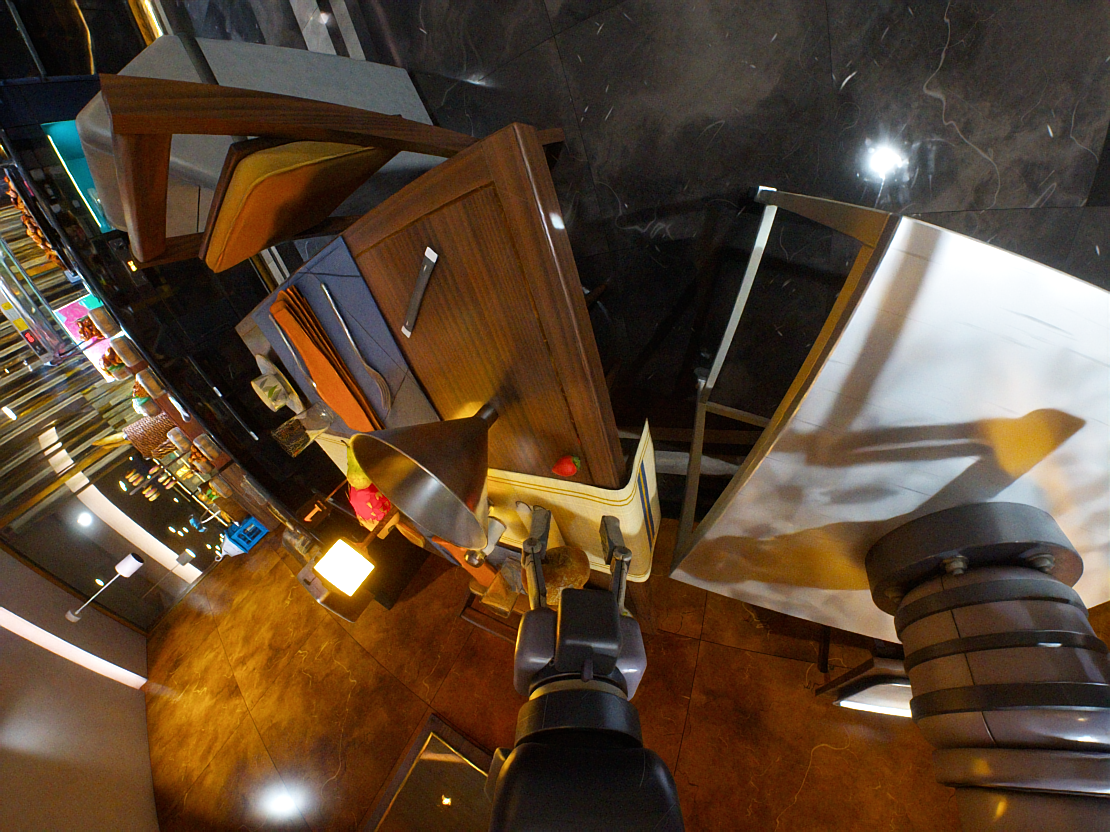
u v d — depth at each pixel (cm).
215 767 73.3
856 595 33.7
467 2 57.3
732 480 35.2
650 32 51.2
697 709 75.2
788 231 65.5
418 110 76.4
